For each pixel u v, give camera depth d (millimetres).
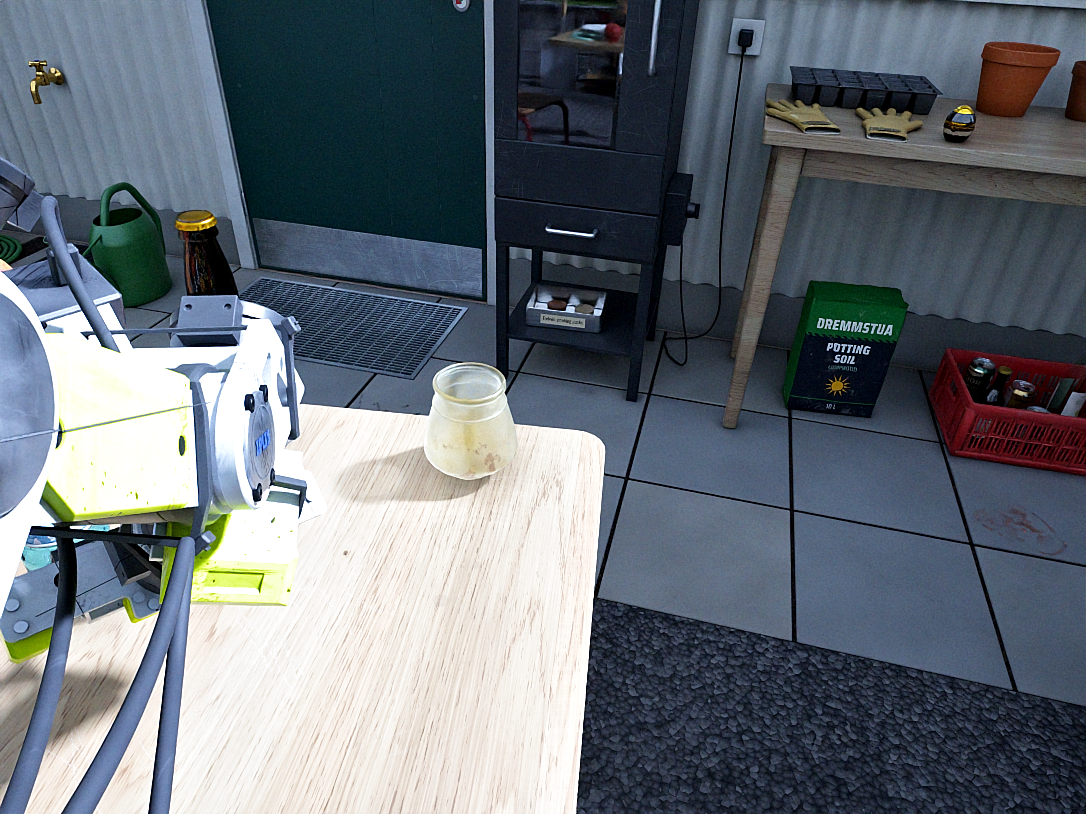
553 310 2133
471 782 457
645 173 1762
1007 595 1582
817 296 1940
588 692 1353
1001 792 1226
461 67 2207
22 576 351
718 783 1222
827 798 1207
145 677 174
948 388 2055
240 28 2312
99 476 166
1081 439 1873
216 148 2547
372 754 469
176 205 2734
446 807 444
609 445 1966
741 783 1223
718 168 2185
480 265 2546
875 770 1250
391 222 2545
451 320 2501
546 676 520
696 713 1326
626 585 1567
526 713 496
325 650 532
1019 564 1659
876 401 2186
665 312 2472
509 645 541
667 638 1458
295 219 2634
